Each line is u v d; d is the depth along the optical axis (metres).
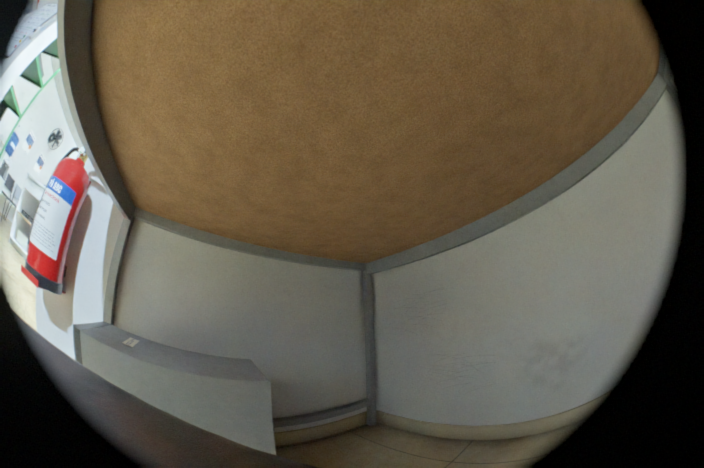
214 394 0.188
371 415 0.466
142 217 0.458
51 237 0.163
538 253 0.373
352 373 0.597
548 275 0.323
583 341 0.133
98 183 0.412
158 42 0.144
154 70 0.168
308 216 0.466
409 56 0.182
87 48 0.101
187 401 0.150
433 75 0.198
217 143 0.274
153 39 0.139
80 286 0.236
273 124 0.253
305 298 0.691
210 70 0.184
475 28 0.147
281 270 0.700
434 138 0.275
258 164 0.315
